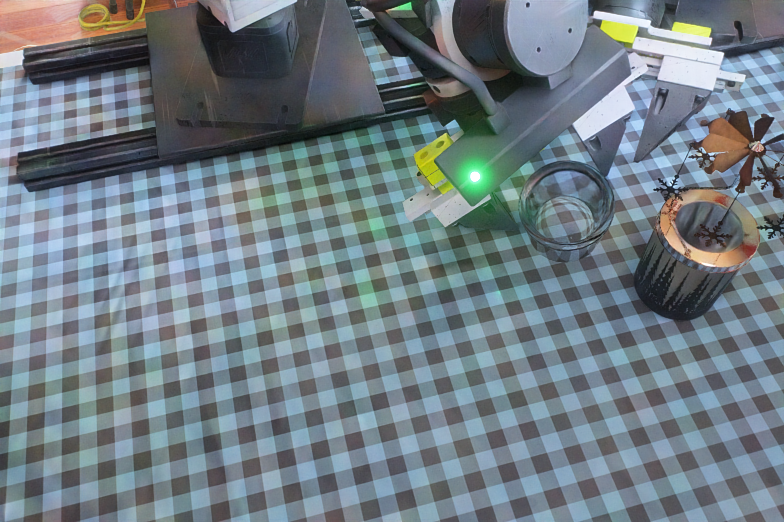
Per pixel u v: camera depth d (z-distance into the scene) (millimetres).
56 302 638
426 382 589
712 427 565
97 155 697
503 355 603
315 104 725
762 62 808
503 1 367
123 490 542
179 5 2074
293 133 737
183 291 643
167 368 599
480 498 535
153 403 582
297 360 602
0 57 832
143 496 539
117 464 553
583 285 641
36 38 1997
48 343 614
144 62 811
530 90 418
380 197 702
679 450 554
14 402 584
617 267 652
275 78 732
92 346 612
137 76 806
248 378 593
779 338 609
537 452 555
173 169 726
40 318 628
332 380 591
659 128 569
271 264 658
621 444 558
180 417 575
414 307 630
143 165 718
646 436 561
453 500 535
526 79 411
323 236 676
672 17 782
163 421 573
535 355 602
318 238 674
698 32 581
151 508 534
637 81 792
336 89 738
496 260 658
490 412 574
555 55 391
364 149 739
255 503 535
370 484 542
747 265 652
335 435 565
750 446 556
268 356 605
